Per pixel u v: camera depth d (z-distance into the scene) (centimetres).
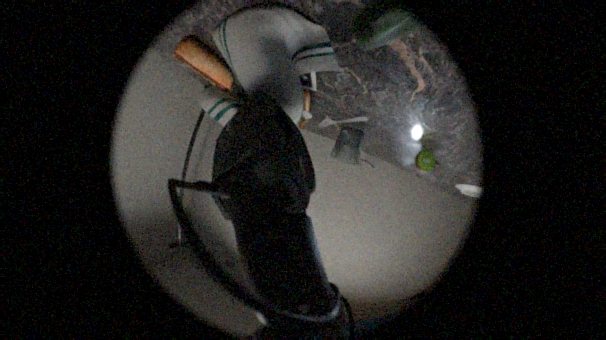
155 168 58.2
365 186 70.6
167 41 10.4
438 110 10.0
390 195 66.3
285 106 15.0
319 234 73.6
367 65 11.2
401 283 52.9
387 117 19.5
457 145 11.8
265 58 9.5
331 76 16.3
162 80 43.1
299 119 18.6
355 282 63.3
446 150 15.5
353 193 71.8
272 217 8.4
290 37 10.1
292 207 8.3
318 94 23.0
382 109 18.1
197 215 97.1
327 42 10.2
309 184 9.1
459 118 7.9
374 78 12.7
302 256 6.2
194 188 6.2
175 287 43.9
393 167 67.4
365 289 60.2
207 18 7.7
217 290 67.5
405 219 61.7
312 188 9.2
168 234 72.7
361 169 72.0
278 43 9.9
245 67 10.1
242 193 7.6
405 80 9.9
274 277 5.2
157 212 62.0
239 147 8.4
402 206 63.4
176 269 61.2
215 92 12.6
